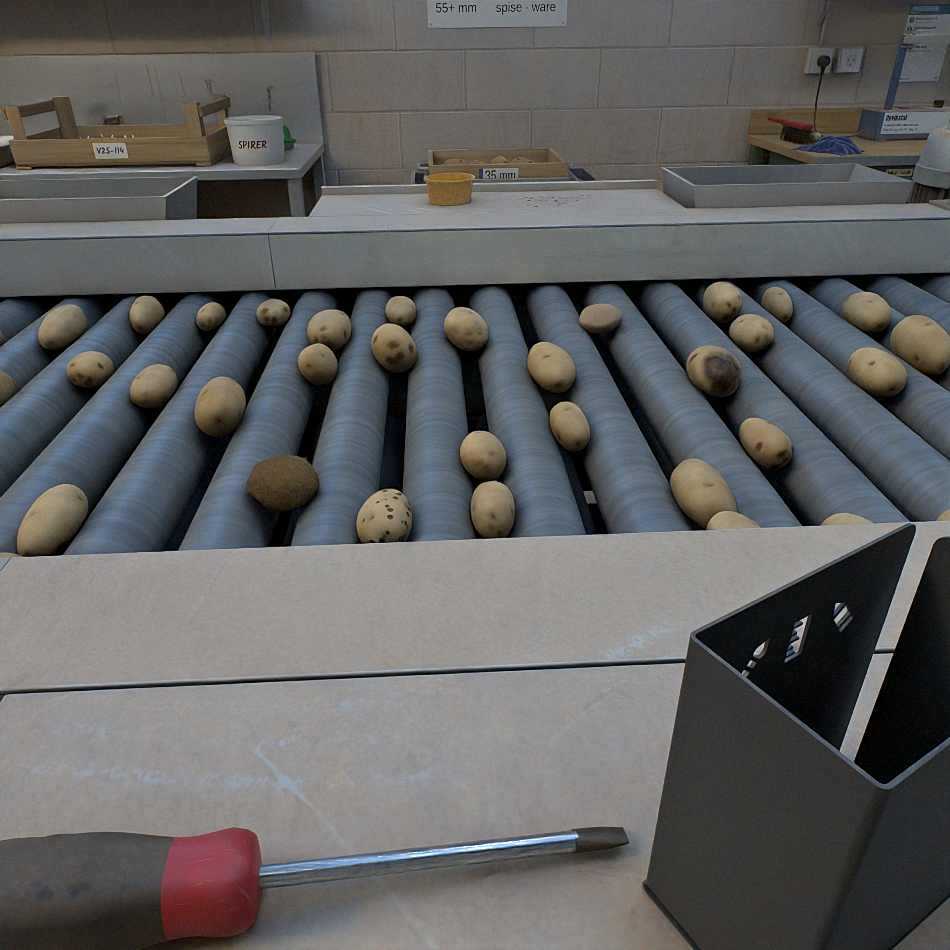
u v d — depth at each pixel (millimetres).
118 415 715
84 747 273
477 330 839
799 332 935
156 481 602
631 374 817
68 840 212
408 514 533
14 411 707
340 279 1011
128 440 713
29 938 193
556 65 2799
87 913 196
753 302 965
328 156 2915
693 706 180
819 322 909
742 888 183
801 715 231
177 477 625
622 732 276
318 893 225
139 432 740
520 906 222
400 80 2797
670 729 277
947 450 670
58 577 358
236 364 828
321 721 282
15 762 267
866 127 2787
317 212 1078
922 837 169
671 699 289
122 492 578
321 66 2760
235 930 208
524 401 713
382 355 790
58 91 2736
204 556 371
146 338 884
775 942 178
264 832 243
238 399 678
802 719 232
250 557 370
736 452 624
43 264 981
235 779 260
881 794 140
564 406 667
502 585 350
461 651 313
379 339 788
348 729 278
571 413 657
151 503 580
